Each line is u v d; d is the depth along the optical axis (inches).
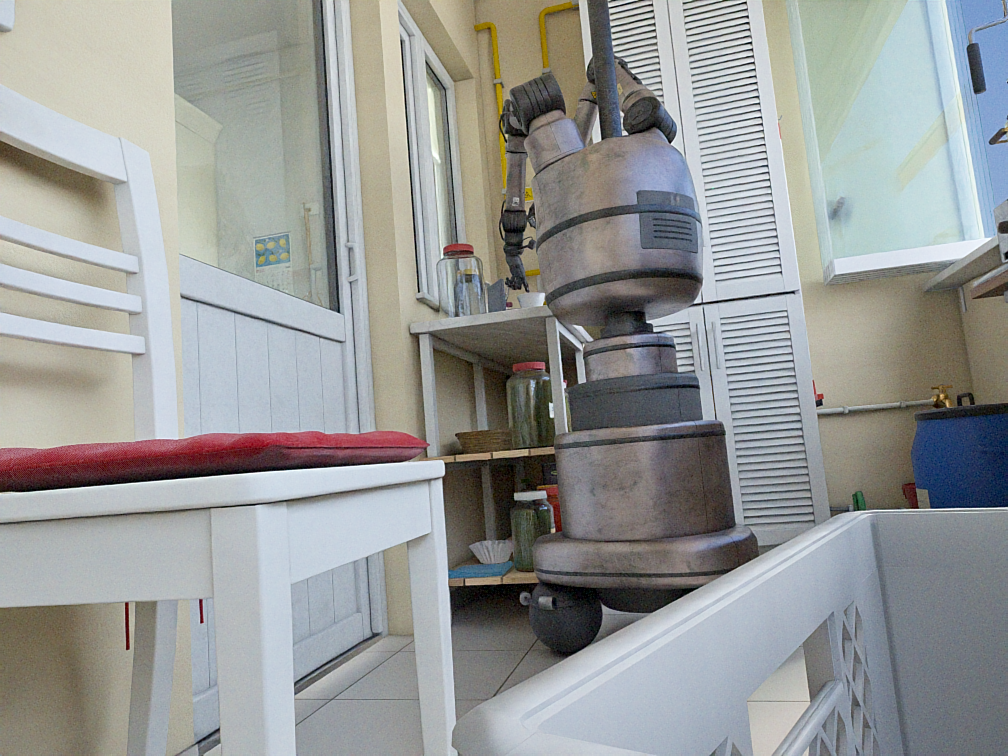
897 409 106.02
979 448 78.29
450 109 121.52
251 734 17.31
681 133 101.51
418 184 103.14
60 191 35.56
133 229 36.21
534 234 123.11
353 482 22.66
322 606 65.74
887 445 105.93
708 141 100.96
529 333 86.13
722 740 8.15
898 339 106.84
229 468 19.67
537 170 65.81
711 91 106.06
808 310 110.49
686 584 53.97
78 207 36.55
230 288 56.43
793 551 12.10
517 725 5.28
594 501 58.72
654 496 56.75
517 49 127.06
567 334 84.71
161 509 18.25
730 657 8.69
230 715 17.47
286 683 18.22
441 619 30.69
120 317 38.51
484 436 83.35
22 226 30.29
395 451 28.09
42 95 35.14
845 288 109.40
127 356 38.69
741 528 58.84
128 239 36.21
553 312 66.71
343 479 21.98
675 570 54.18
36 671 31.45
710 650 8.23
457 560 87.56
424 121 105.80
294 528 19.71
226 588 17.78
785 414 95.02
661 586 54.61
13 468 20.42
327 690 57.68
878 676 15.19
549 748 4.85
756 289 96.94
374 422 77.28
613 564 56.57
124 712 35.87
